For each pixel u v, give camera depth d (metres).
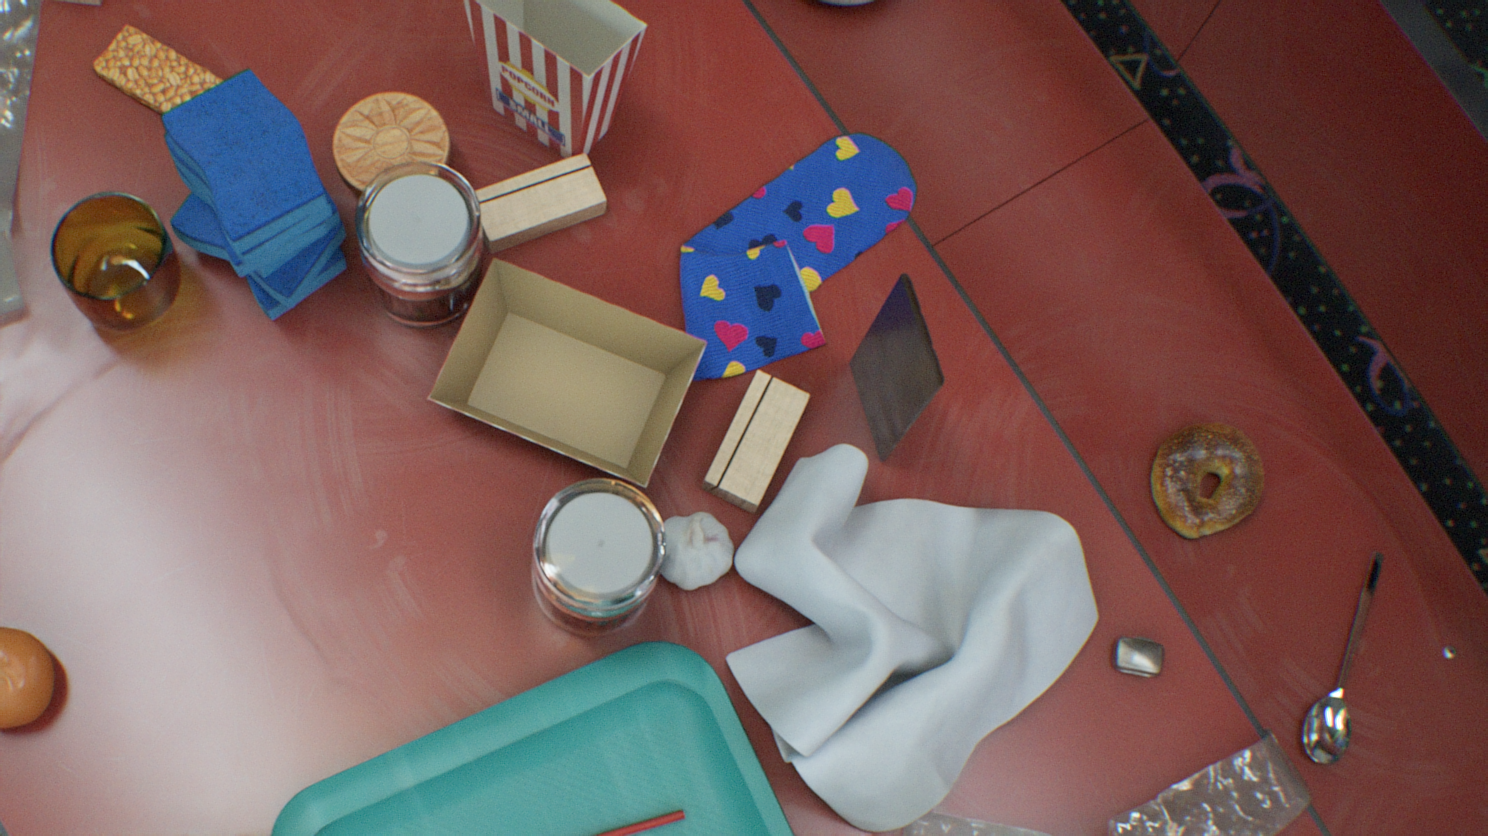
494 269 1.247
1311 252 2.102
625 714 1.209
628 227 1.295
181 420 1.256
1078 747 1.218
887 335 1.167
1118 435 1.572
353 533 1.241
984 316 1.594
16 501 1.241
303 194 1.124
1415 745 1.515
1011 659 1.172
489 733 1.192
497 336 1.274
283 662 1.220
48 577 1.230
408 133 1.257
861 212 1.298
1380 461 1.573
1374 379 2.067
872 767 1.150
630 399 1.265
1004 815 1.206
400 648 1.224
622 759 1.207
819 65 1.646
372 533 1.241
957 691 1.146
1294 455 1.572
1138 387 1.582
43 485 1.244
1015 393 1.273
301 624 1.226
